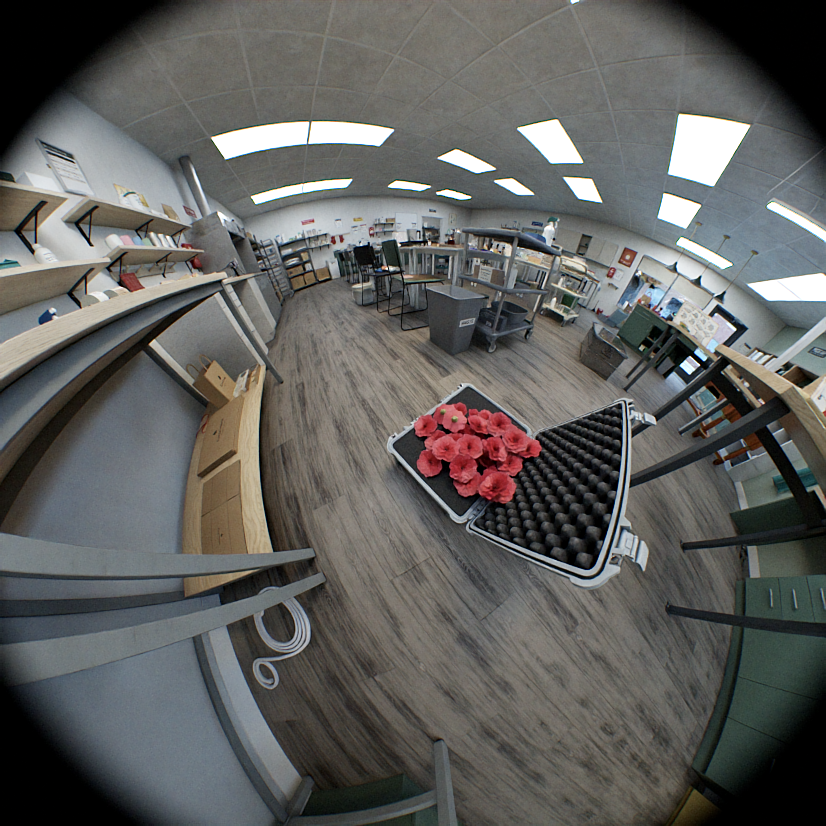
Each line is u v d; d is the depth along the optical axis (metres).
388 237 4.218
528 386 1.046
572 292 1.430
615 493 0.169
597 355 1.108
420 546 0.558
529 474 0.467
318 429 0.864
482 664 0.253
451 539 0.570
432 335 1.279
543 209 2.406
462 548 0.547
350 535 0.574
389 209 3.361
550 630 0.289
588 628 0.241
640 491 0.544
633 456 0.686
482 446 0.552
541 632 0.293
